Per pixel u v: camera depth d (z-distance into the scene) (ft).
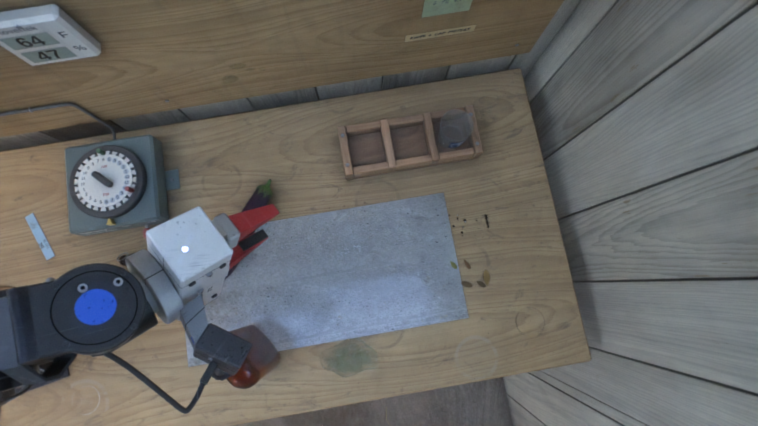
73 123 2.660
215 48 2.152
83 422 2.565
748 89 1.503
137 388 2.595
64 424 2.563
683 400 2.108
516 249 2.726
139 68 2.210
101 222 2.607
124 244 2.736
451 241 2.731
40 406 2.580
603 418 2.948
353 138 2.806
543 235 2.740
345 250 2.724
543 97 3.035
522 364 2.613
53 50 1.847
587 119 2.531
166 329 2.651
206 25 1.969
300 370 2.610
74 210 2.619
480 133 2.851
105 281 0.945
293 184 2.797
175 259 1.109
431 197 2.778
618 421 2.756
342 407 5.303
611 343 2.682
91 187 2.590
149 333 2.647
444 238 2.735
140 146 2.684
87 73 2.176
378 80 2.911
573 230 2.925
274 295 2.679
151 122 2.953
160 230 1.128
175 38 2.023
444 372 2.607
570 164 2.816
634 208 2.236
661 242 2.075
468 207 2.770
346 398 2.584
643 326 2.328
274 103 2.985
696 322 1.934
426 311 2.662
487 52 2.665
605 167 2.431
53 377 0.994
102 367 2.615
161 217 2.650
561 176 2.966
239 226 1.268
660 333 2.196
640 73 2.024
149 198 2.630
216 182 2.800
